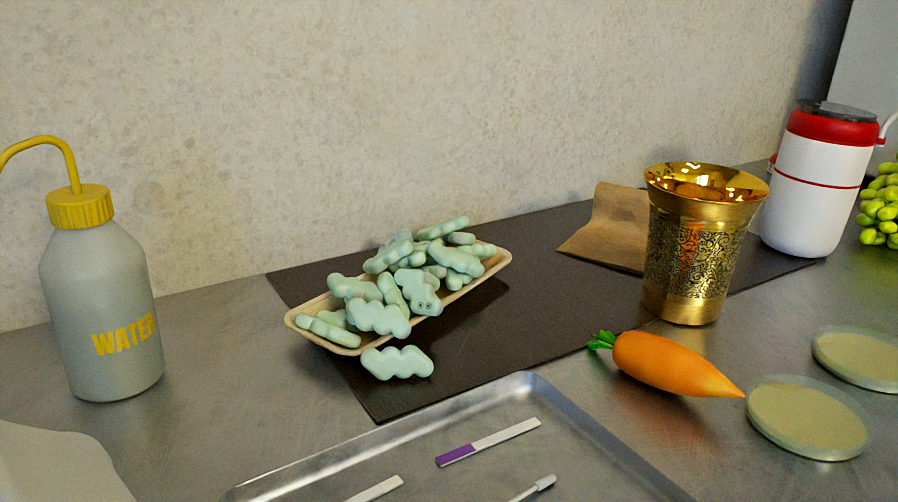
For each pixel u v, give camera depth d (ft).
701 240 1.980
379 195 2.539
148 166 2.059
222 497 1.364
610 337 1.942
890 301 2.323
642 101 3.095
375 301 1.916
